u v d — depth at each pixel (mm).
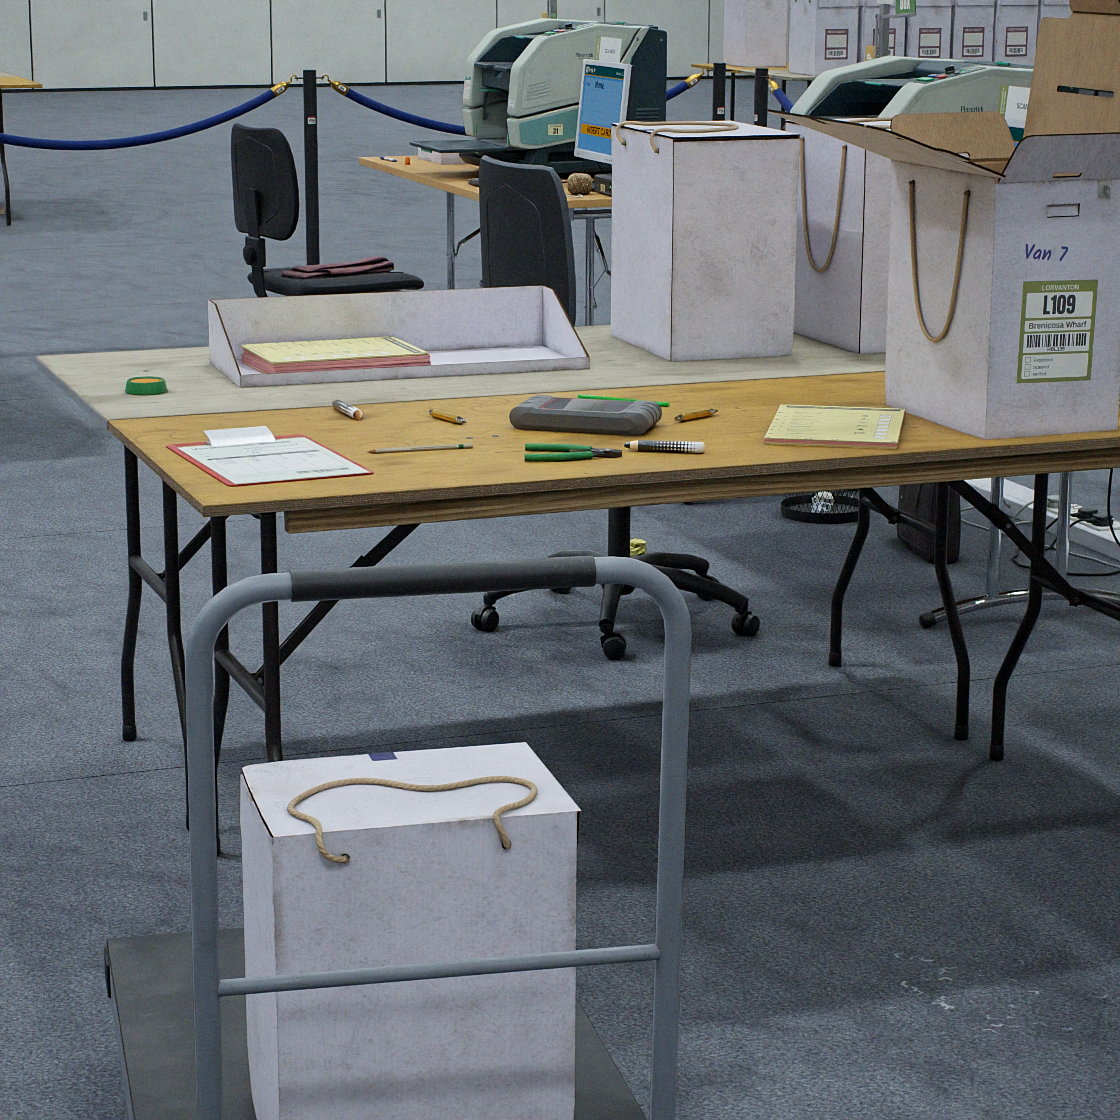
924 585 6381
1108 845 4604
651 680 5582
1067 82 4400
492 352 5033
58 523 6988
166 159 17231
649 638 5905
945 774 4980
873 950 4133
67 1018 3867
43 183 15683
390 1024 2904
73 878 4426
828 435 4209
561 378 4778
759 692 5499
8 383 9052
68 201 14720
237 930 3672
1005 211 4152
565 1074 2975
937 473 4189
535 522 7023
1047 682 5579
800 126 5202
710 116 21070
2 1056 3738
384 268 8360
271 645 4008
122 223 13696
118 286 11399
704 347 4975
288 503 3790
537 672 5637
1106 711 5378
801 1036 3815
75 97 22904
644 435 4260
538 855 2902
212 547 4292
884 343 5072
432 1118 2945
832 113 6622
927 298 4363
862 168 4981
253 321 4926
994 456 4192
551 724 5276
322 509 3836
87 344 9873
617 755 5084
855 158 5003
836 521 7020
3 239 13009
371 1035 2902
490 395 4609
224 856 4532
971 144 4501
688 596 6269
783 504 7164
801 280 5257
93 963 4069
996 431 4240
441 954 2900
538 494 3952
